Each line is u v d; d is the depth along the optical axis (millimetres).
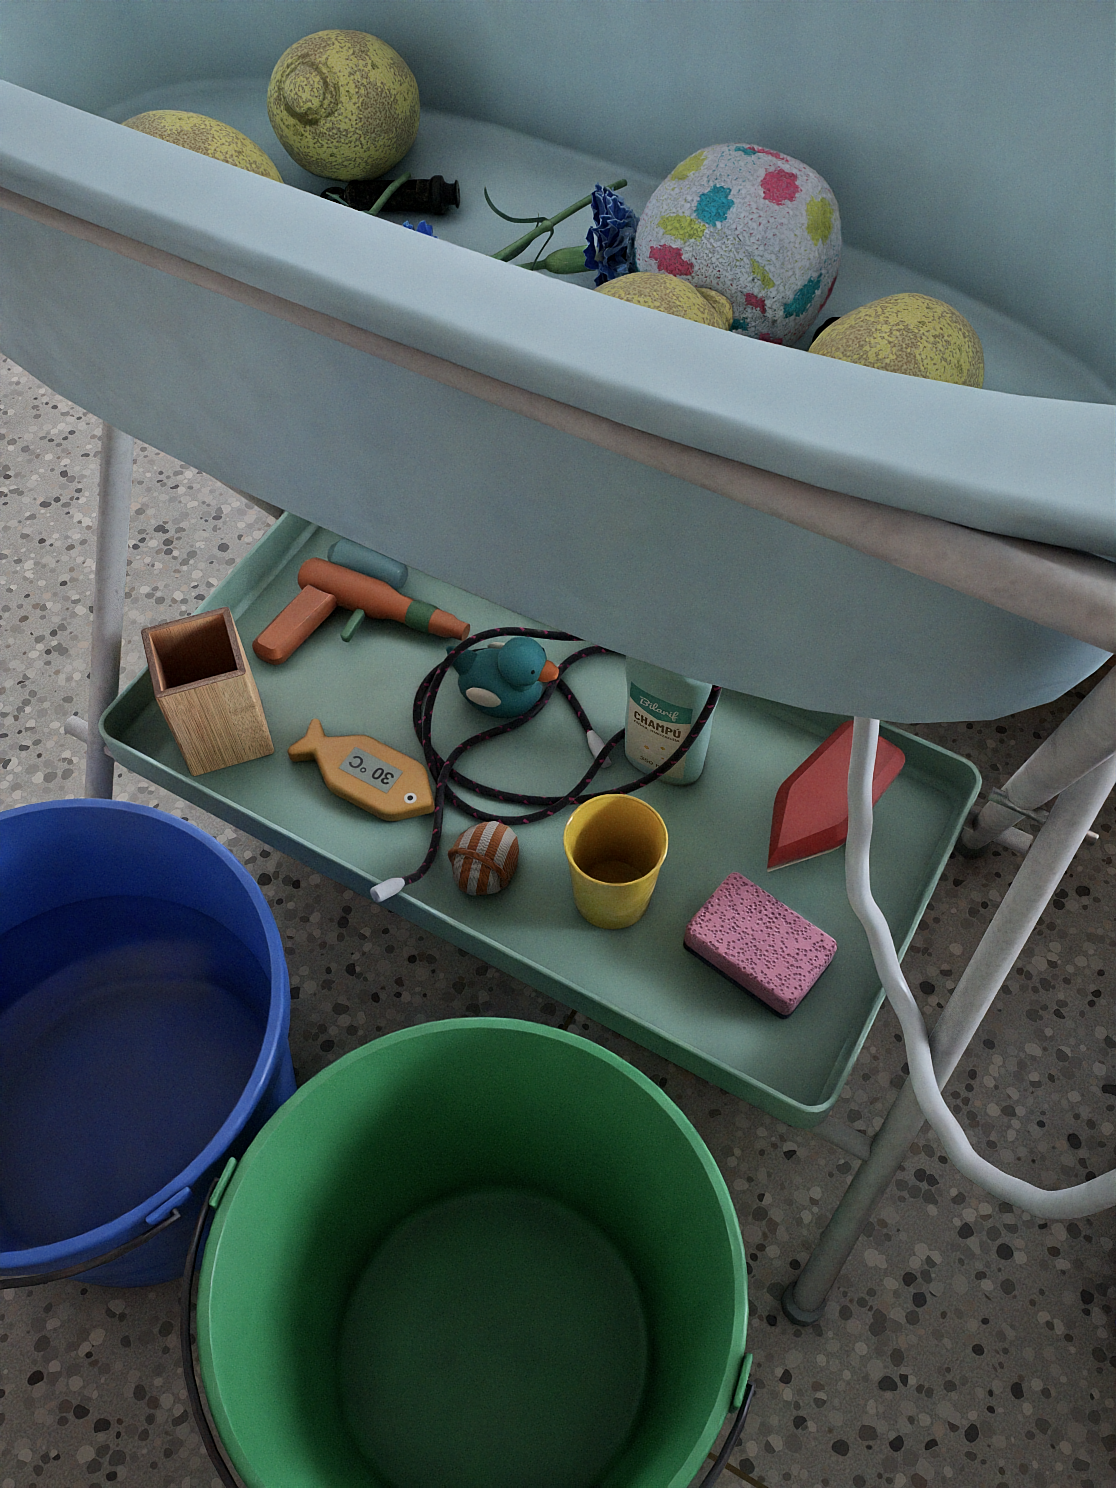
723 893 909
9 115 424
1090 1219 975
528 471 461
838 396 351
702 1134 1011
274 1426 735
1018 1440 896
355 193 691
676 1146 764
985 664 475
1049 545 340
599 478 445
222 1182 730
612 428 374
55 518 1358
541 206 706
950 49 585
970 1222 975
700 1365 750
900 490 338
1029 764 606
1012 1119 1016
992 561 341
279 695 1038
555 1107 852
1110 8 535
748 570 454
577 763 1003
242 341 486
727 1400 673
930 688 492
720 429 348
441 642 1066
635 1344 927
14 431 1426
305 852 933
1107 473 335
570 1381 915
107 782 1042
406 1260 959
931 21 582
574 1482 881
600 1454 890
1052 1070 1037
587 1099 821
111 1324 940
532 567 514
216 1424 668
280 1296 810
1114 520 328
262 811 981
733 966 882
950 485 334
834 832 893
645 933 926
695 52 650
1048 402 350
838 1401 910
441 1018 1063
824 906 937
